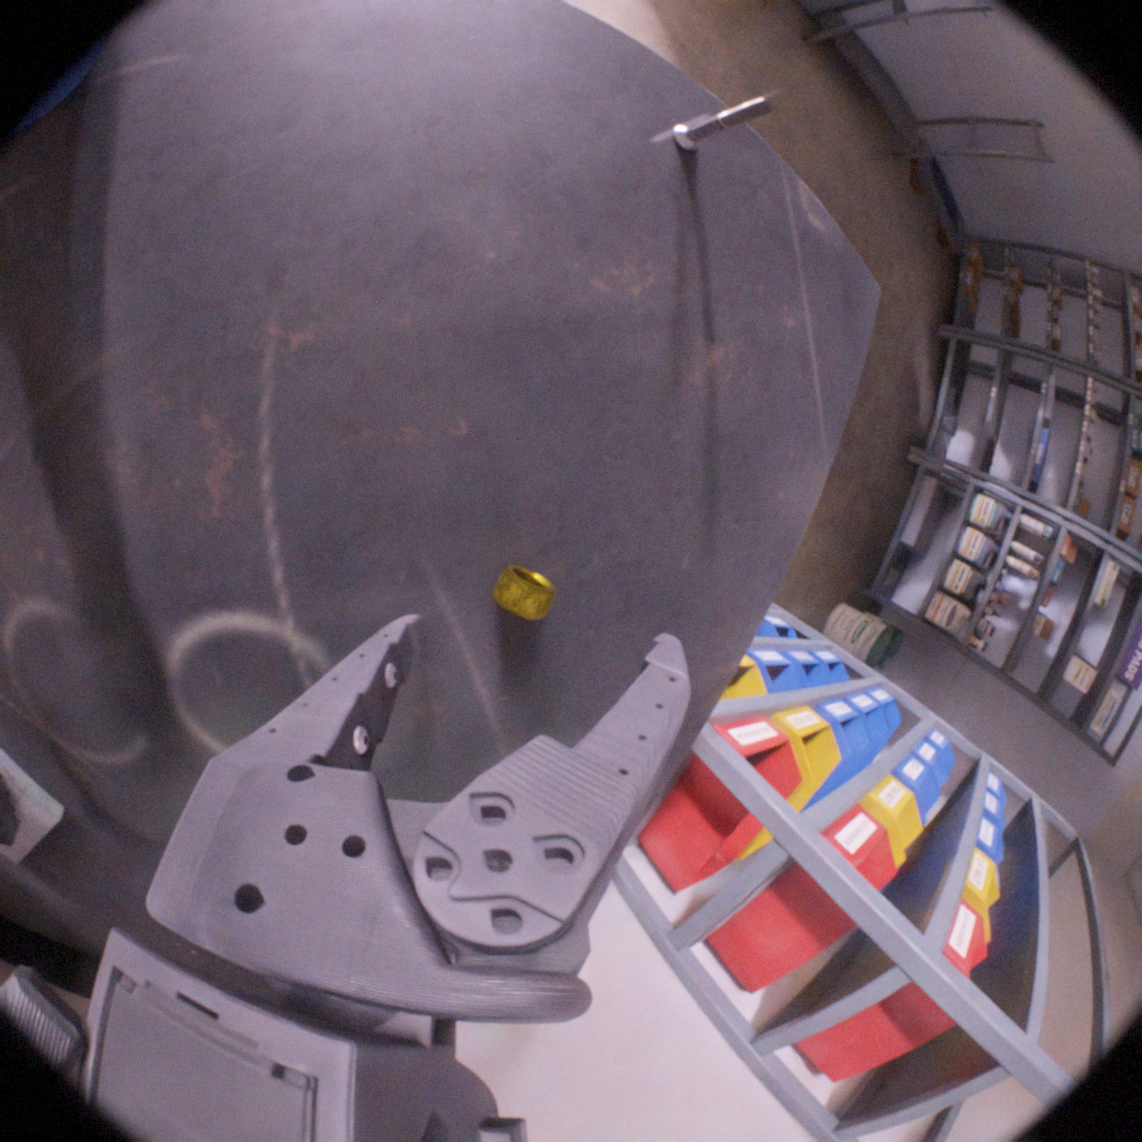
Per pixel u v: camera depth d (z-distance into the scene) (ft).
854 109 2.632
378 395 0.327
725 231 0.384
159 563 0.276
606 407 0.431
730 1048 0.943
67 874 0.243
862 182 3.383
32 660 0.195
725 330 0.449
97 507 0.218
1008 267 3.803
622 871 1.818
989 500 5.183
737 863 2.174
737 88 2.214
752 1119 0.541
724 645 0.725
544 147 0.266
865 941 1.429
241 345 0.246
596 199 0.315
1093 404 2.931
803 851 1.096
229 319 0.229
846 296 0.512
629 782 0.176
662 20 1.507
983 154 1.792
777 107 2.448
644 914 1.598
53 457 0.168
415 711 0.488
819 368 0.549
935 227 4.475
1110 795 2.326
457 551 0.428
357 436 0.334
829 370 0.562
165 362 0.212
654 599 0.588
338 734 0.224
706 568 0.611
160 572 0.279
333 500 0.347
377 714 0.282
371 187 0.229
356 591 0.394
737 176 0.349
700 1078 0.795
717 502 0.564
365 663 0.292
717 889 1.941
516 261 0.321
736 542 0.619
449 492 0.397
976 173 2.701
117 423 0.205
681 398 0.466
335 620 0.395
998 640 5.598
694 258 0.388
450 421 0.367
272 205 0.196
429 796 0.565
